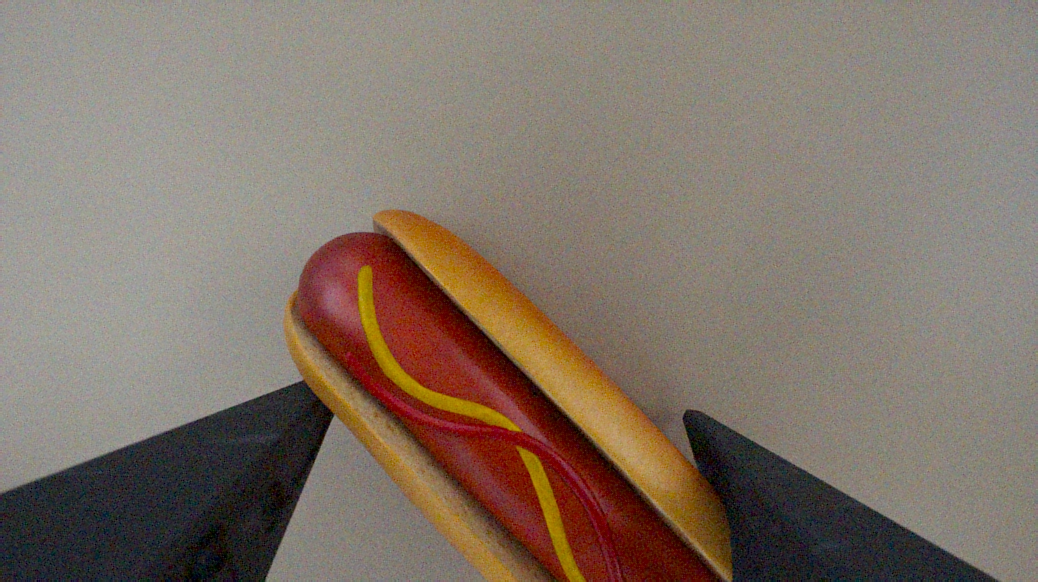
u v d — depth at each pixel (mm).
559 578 78
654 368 103
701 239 100
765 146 98
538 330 75
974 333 102
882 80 97
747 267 101
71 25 96
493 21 96
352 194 100
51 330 103
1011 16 96
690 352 103
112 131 98
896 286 101
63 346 103
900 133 98
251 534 60
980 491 106
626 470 73
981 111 98
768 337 102
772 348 103
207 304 102
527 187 99
